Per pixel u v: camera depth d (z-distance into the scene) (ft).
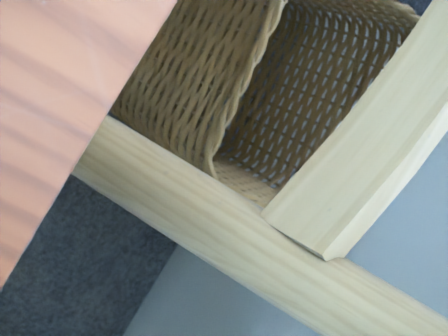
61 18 0.553
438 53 1.485
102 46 0.576
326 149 1.490
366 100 1.510
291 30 3.603
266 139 3.535
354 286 1.321
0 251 0.577
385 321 1.270
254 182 3.299
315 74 3.838
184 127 2.809
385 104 1.483
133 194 1.595
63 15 0.553
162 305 3.825
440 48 1.489
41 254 3.549
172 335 3.720
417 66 1.493
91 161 1.667
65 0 0.551
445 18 1.514
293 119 3.476
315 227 1.396
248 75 2.667
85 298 3.732
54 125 0.573
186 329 3.687
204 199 1.510
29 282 3.555
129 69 0.592
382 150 1.431
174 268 3.872
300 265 1.373
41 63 0.555
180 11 3.013
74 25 0.560
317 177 1.460
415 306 1.281
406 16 2.983
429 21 1.532
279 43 3.619
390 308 1.280
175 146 2.837
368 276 1.339
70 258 3.632
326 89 3.764
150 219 1.579
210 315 3.641
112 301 3.815
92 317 3.781
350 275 1.339
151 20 0.590
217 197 1.506
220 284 3.677
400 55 1.528
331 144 1.492
